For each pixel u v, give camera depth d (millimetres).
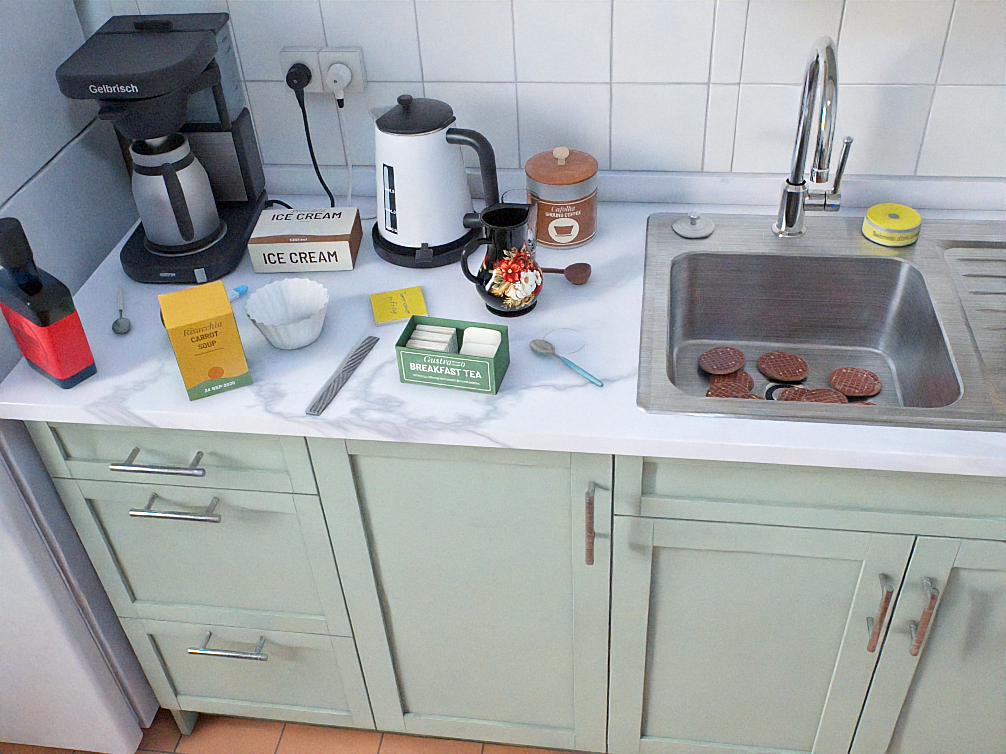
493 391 1290
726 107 1559
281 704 1803
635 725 1672
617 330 1391
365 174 1708
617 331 1389
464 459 1326
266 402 1307
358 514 1427
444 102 1500
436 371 1294
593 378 1295
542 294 1470
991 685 1485
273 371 1359
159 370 1374
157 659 1750
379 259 1571
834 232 1559
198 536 1524
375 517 1438
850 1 1433
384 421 1265
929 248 1509
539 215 1540
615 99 1576
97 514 1525
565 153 1508
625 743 1711
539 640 1571
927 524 1283
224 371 1309
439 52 1568
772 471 1273
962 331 1344
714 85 1540
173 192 1434
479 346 1313
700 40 1499
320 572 1526
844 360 1573
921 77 1488
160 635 1715
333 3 1542
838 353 1588
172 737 1946
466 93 1605
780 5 1450
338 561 1502
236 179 1617
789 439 1200
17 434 1472
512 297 1392
